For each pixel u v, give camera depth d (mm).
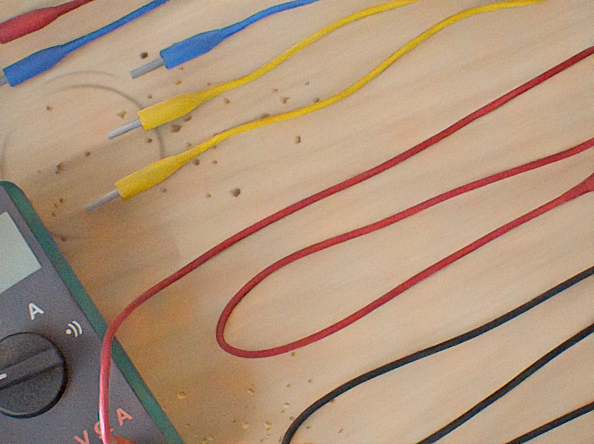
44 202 661
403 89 677
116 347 614
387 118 673
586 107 674
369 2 690
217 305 647
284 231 657
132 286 650
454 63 681
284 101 675
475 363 639
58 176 665
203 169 666
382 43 684
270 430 630
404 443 628
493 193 662
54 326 611
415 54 682
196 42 674
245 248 655
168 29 687
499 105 672
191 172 665
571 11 689
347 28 686
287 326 644
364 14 685
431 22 687
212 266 652
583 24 687
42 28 687
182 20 688
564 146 669
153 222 658
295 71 680
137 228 658
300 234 656
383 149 668
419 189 663
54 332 611
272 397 635
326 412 633
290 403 634
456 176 664
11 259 620
